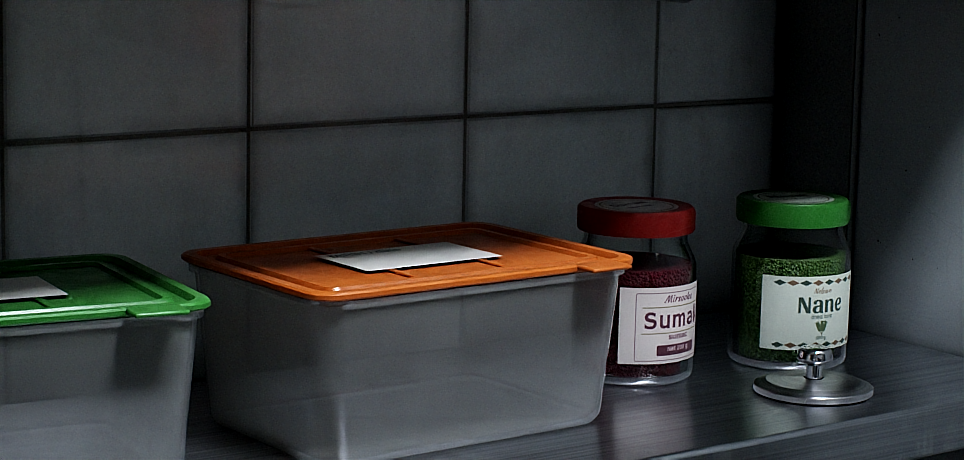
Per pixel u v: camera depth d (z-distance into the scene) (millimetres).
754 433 1122
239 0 1203
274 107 1226
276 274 1058
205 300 984
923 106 1335
